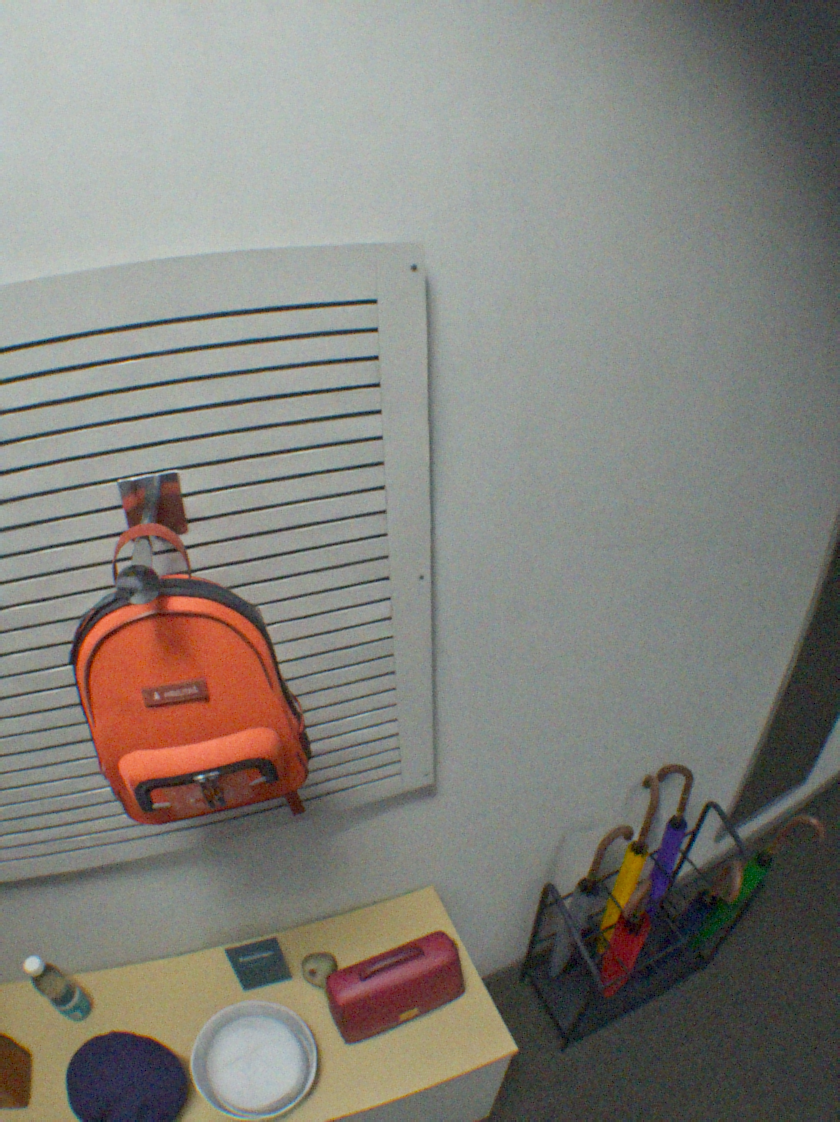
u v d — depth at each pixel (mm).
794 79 720
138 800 543
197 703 538
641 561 1020
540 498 874
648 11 601
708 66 665
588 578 984
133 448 608
